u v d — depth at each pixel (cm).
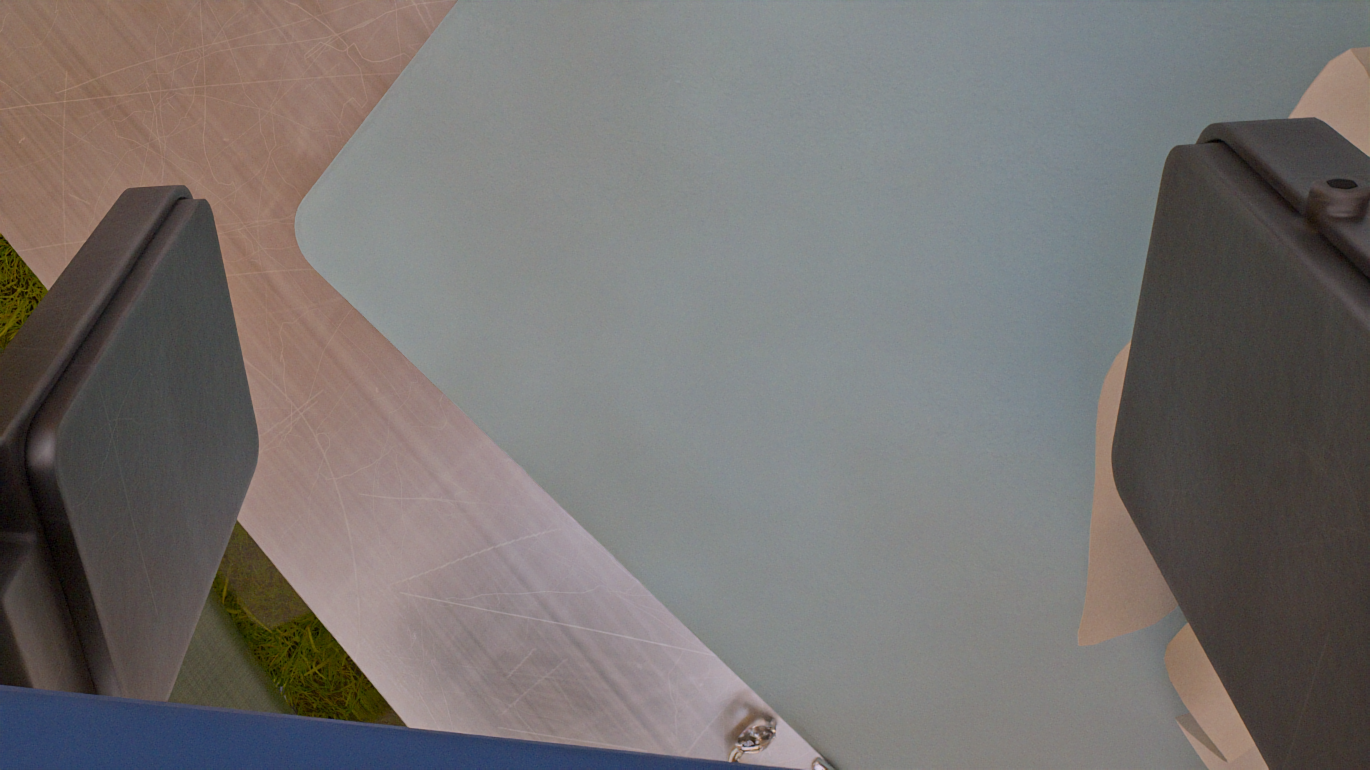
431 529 25.1
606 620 23.5
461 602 25.3
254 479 27.4
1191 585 8.1
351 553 26.6
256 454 11.7
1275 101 14.7
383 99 21.6
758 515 20.5
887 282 18.0
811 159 17.9
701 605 21.7
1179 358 8.1
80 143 26.6
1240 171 7.5
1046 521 17.9
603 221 20.1
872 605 19.9
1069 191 16.3
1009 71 16.2
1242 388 7.3
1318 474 6.5
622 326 20.6
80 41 25.6
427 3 20.9
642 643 23.2
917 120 17.0
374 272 23.0
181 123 24.8
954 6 16.2
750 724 22.5
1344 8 14.1
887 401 18.6
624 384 21.0
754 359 19.5
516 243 21.1
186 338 10.0
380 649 27.1
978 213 17.0
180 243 9.9
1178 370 8.1
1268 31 14.5
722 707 22.7
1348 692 6.3
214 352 10.7
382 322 23.3
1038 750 19.3
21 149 27.7
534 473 22.7
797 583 20.5
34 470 7.7
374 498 25.6
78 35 25.5
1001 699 19.3
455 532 24.7
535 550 23.8
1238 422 7.4
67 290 9.1
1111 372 14.3
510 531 24.0
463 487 24.2
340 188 22.8
